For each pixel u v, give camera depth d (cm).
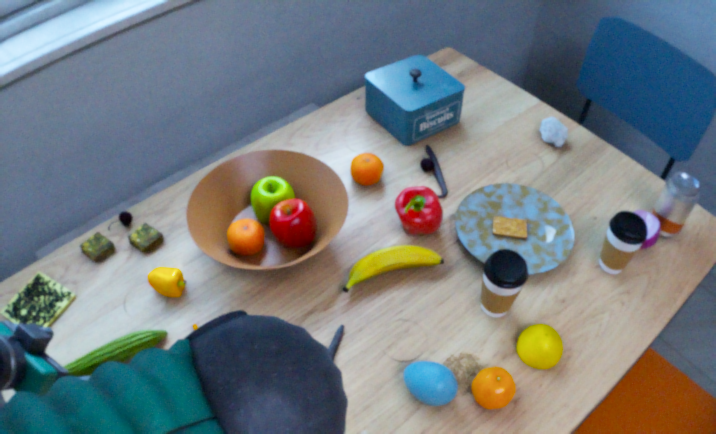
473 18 169.9
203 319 89.3
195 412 17.7
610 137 195.2
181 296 92.1
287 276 94.7
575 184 108.6
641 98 143.2
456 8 161.7
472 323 88.8
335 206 97.7
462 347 86.1
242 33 119.9
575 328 87.9
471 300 91.6
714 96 124.6
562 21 185.7
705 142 164.9
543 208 102.6
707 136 163.2
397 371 83.7
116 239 99.9
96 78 103.1
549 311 90.1
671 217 95.4
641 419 107.7
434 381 76.3
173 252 98.0
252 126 138.6
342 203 96.2
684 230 101.0
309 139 116.7
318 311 90.4
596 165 112.2
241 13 116.4
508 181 108.9
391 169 110.9
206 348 20.4
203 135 130.1
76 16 97.9
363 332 88.0
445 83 114.0
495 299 84.6
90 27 94.7
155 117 118.1
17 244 111.8
